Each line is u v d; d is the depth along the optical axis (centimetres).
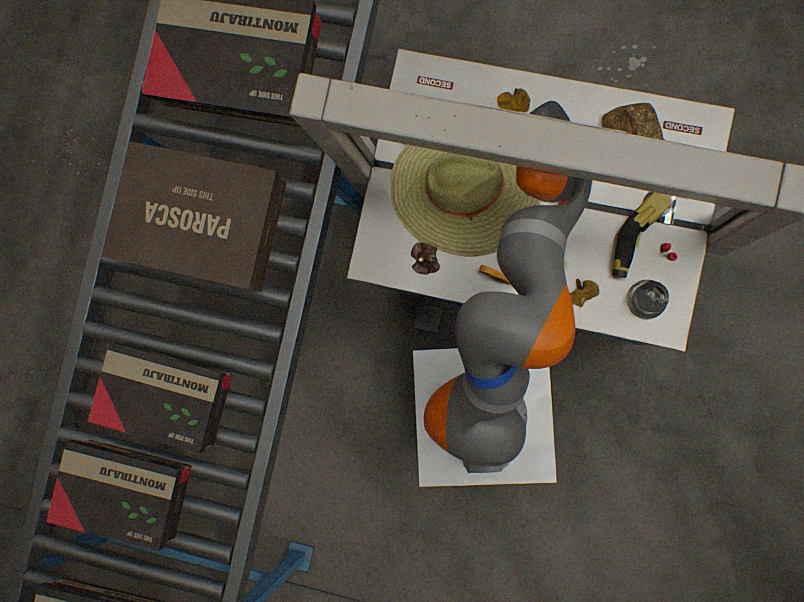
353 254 218.3
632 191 211.0
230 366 220.2
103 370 212.1
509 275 162.7
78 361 225.3
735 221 182.9
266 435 218.8
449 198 201.2
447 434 183.6
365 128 163.8
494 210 210.9
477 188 200.4
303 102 165.5
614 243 210.6
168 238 211.5
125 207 213.5
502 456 184.4
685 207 209.2
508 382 164.3
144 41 230.8
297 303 220.4
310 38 214.6
